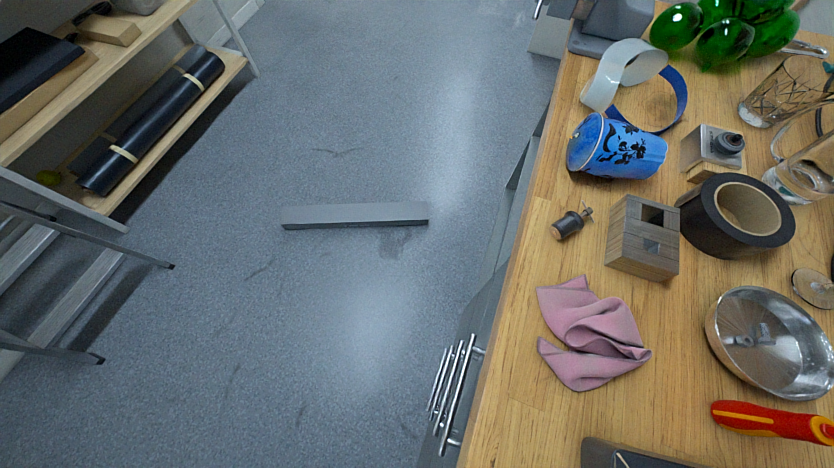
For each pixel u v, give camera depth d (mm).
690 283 404
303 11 2137
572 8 573
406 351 1203
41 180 1306
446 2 2188
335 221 1365
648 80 568
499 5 2175
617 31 577
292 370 1173
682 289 401
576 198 459
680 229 434
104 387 1146
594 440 312
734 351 358
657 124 522
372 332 1232
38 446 1068
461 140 1653
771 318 374
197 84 1537
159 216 1452
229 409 1117
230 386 1149
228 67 1688
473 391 516
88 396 1133
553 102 560
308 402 1127
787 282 405
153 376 1162
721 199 445
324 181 1539
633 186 469
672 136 511
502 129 1687
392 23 2083
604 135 407
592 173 453
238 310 1268
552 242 429
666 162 488
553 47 1887
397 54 1949
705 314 388
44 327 1049
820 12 788
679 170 482
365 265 1352
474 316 812
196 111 1549
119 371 1169
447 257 1369
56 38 1116
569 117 528
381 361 1187
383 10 2145
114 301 1282
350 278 1327
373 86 1826
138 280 1320
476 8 2159
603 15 563
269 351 1201
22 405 1120
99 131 1491
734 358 355
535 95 1798
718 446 329
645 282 405
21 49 1089
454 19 2104
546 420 338
